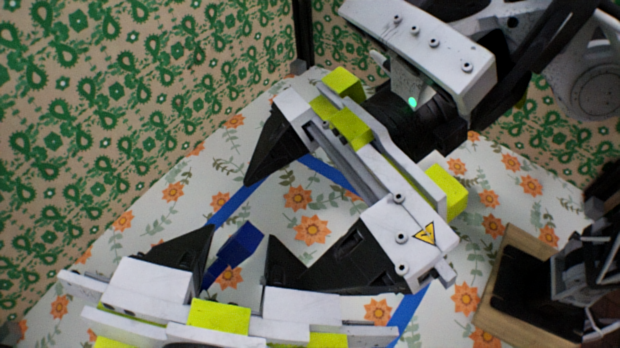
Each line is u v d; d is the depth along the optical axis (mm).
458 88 101
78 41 340
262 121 719
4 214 331
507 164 583
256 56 699
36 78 309
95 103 415
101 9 345
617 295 970
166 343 108
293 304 140
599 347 845
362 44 702
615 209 1096
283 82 820
